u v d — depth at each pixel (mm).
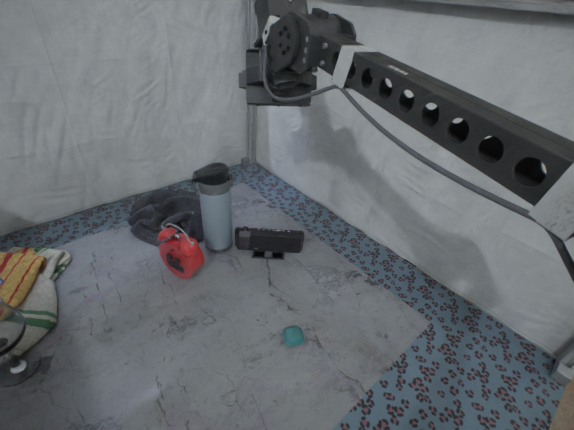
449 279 833
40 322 664
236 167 1317
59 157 895
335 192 1055
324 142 1019
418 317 758
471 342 713
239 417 558
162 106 1017
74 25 777
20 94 773
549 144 181
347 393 604
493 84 618
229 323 710
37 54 760
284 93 517
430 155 761
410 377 638
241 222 1014
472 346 705
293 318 733
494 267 737
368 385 619
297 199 1149
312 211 1093
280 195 1163
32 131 824
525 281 695
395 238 929
